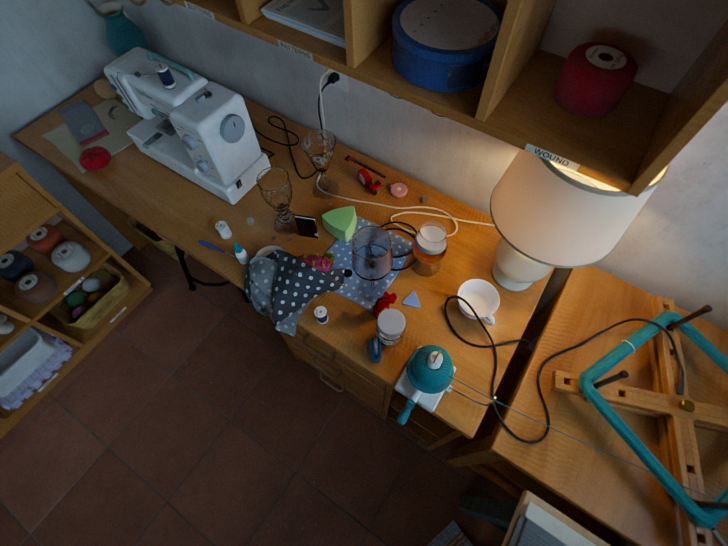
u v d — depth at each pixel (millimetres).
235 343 1712
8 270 1381
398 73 691
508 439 836
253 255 1062
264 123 1316
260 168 1153
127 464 1481
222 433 1533
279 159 1236
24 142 1274
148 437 1526
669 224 856
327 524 1386
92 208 1695
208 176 1092
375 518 1396
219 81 1434
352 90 1089
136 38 1361
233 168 1057
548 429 840
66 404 1587
